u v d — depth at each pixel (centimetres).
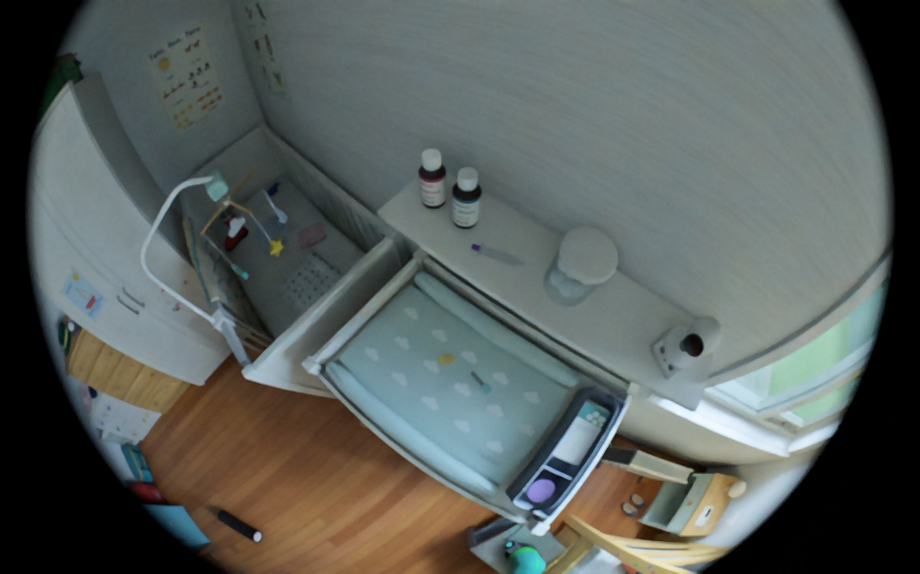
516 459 53.8
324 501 83.5
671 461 91.7
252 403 117.9
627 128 30.0
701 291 34.0
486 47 35.2
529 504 43.6
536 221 52.1
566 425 55.8
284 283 121.1
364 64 53.8
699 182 26.5
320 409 126.3
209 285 73.9
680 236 32.6
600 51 26.0
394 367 71.3
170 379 91.4
